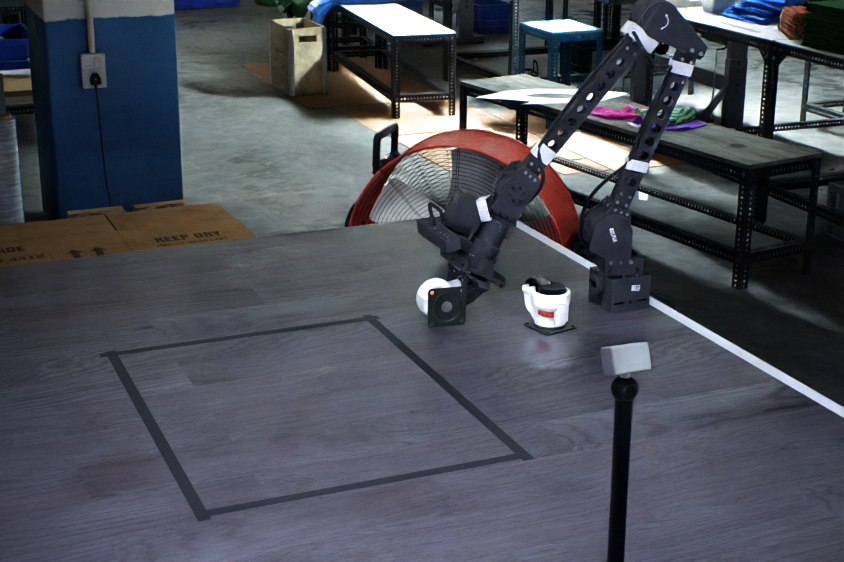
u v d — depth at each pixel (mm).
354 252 2995
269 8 12082
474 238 2593
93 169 5559
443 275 2851
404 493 1950
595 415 2200
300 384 2314
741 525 1865
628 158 2579
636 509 1907
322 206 6152
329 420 2180
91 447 2086
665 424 2168
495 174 4095
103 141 5541
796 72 9253
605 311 2651
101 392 2281
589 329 2560
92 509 1903
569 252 3009
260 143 7288
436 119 7833
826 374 4351
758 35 5804
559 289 2528
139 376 2345
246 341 2499
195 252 2993
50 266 2900
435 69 9328
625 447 1441
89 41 5383
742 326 4750
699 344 2490
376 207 4202
